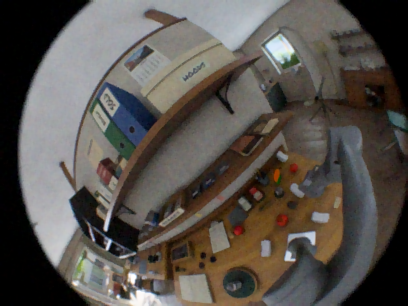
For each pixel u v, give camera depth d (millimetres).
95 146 282
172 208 440
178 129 418
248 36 1199
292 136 1486
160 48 245
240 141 440
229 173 346
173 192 510
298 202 334
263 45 1336
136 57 220
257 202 513
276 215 379
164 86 185
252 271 202
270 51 1398
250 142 371
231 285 135
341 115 610
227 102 402
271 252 241
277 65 1646
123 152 194
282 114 350
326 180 119
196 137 453
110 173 243
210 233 553
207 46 161
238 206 599
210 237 524
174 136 423
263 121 413
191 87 204
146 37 170
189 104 225
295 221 280
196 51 163
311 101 1459
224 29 743
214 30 708
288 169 513
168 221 353
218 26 623
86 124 214
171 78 182
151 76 297
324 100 1098
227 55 186
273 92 2182
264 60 1756
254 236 369
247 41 1451
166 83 184
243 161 337
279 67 1662
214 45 163
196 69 188
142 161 279
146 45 205
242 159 350
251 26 736
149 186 458
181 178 497
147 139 198
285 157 536
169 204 480
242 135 470
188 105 227
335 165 80
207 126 450
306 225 222
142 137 202
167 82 184
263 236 338
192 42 276
